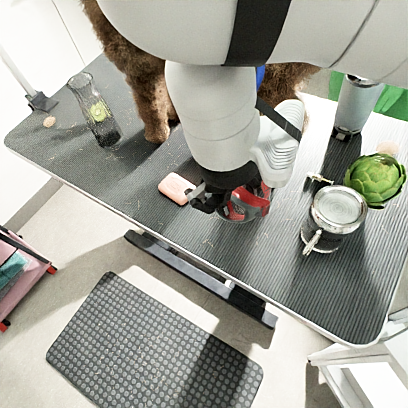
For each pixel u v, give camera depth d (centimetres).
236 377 122.4
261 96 47.2
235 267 61.4
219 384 121.9
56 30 145.8
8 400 130.6
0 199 159.4
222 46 13.9
